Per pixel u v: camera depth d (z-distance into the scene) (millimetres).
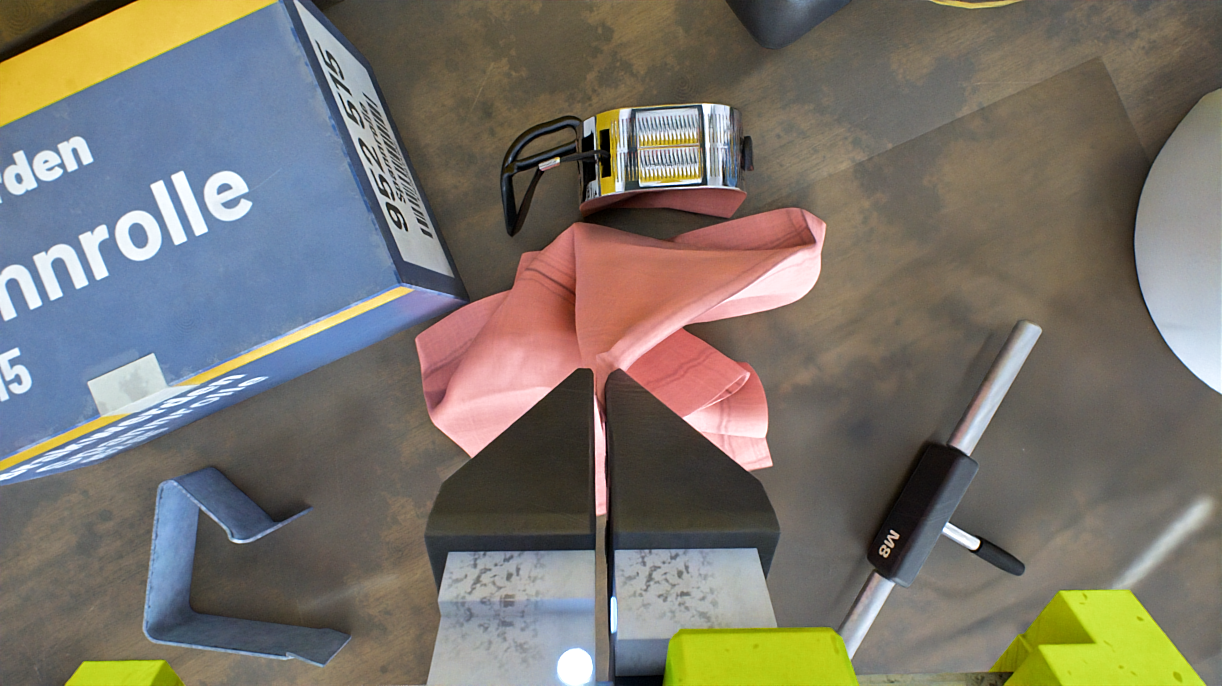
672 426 120
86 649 274
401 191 233
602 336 170
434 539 90
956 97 263
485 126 269
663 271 192
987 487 262
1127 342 260
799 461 264
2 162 193
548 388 236
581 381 140
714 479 103
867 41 264
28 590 275
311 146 190
